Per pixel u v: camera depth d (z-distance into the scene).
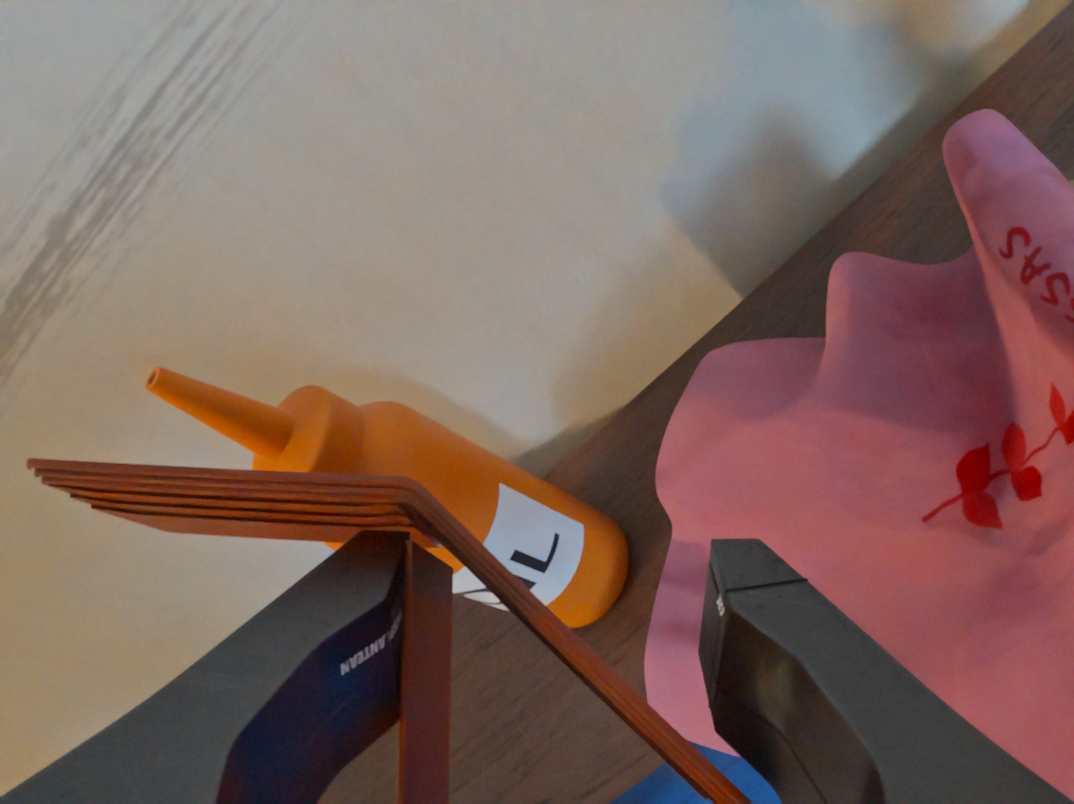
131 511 0.153
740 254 0.357
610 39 0.263
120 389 0.279
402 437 0.231
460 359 0.334
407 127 0.257
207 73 0.221
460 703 0.342
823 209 0.358
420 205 0.279
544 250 0.313
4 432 0.271
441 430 0.249
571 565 0.285
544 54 0.258
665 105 0.289
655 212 0.322
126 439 0.295
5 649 0.342
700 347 0.343
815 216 0.359
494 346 0.337
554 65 0.262
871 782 0.084
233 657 0.100
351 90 0.242
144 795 0.077
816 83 0.308
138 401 0.286
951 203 0.294
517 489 0.267
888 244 0.305
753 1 0.273
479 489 0.249
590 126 0.283
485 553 0.120
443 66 0.248
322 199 0.263
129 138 0.224
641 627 0.303
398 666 0.122
